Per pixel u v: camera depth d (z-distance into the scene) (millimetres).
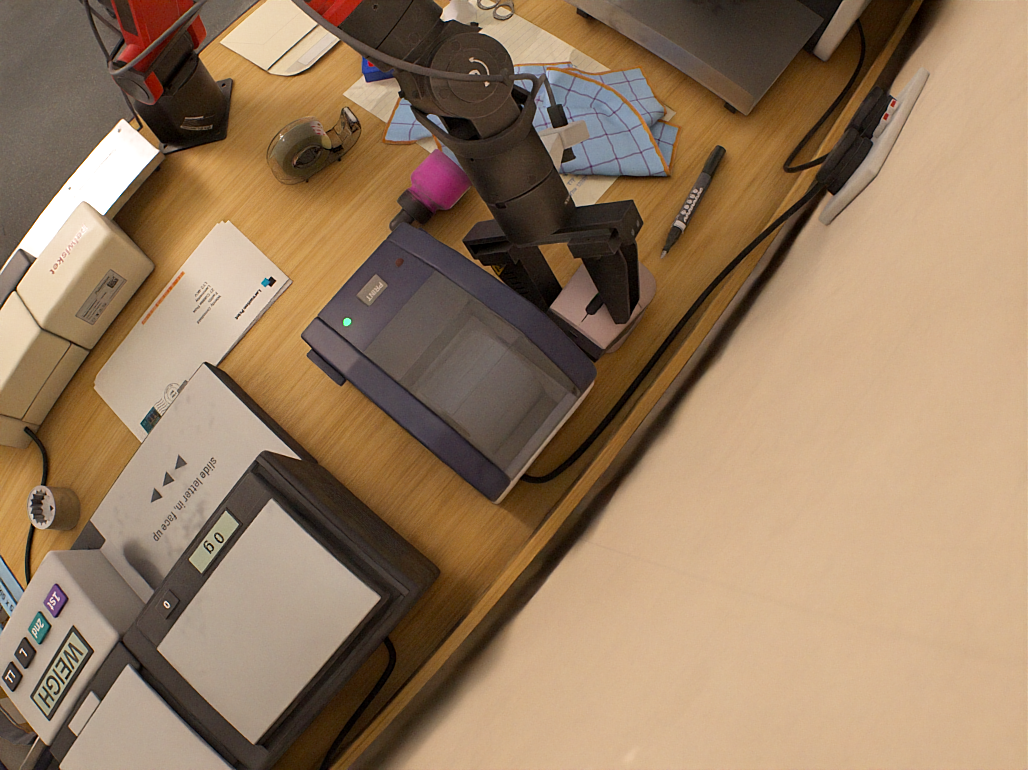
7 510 551
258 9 670
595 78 642
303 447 568
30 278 498
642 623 205
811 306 312
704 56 618
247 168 625
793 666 101
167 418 521
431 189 567
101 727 367
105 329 581
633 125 612
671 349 586
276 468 415
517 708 260
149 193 622
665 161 623
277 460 420
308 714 383
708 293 572
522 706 256
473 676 448
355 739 479
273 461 417
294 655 368
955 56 316
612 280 465
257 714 359
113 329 591
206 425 520
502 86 382
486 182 424
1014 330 98
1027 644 51
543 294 521
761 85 611
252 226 611
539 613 413
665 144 627
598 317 501
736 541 182
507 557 550
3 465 561
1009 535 68
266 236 609
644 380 580
